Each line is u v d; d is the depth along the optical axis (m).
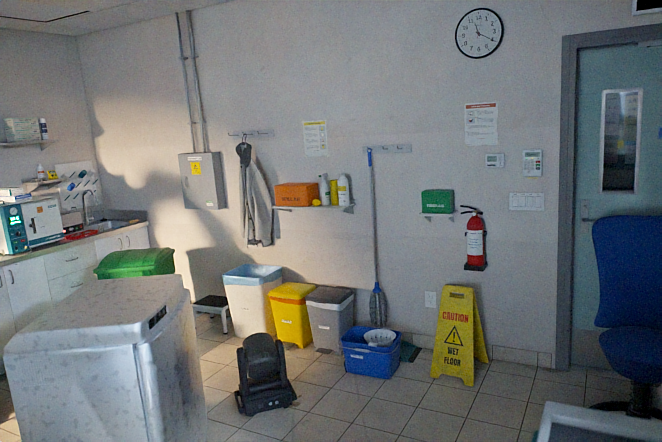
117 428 2.272
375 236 3.794
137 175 4.976
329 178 3.950
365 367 3.501
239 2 3.995
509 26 3.113
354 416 3.064
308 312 3.878
